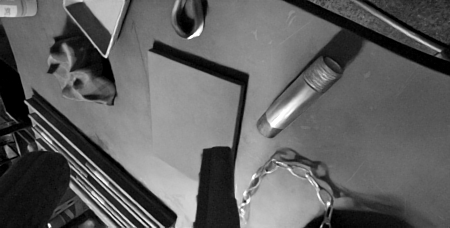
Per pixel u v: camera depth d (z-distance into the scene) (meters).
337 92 0.193
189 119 0.285
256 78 0.227
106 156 0.460
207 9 0.228
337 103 0.197
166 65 0.272
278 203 0.272
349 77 0.185
